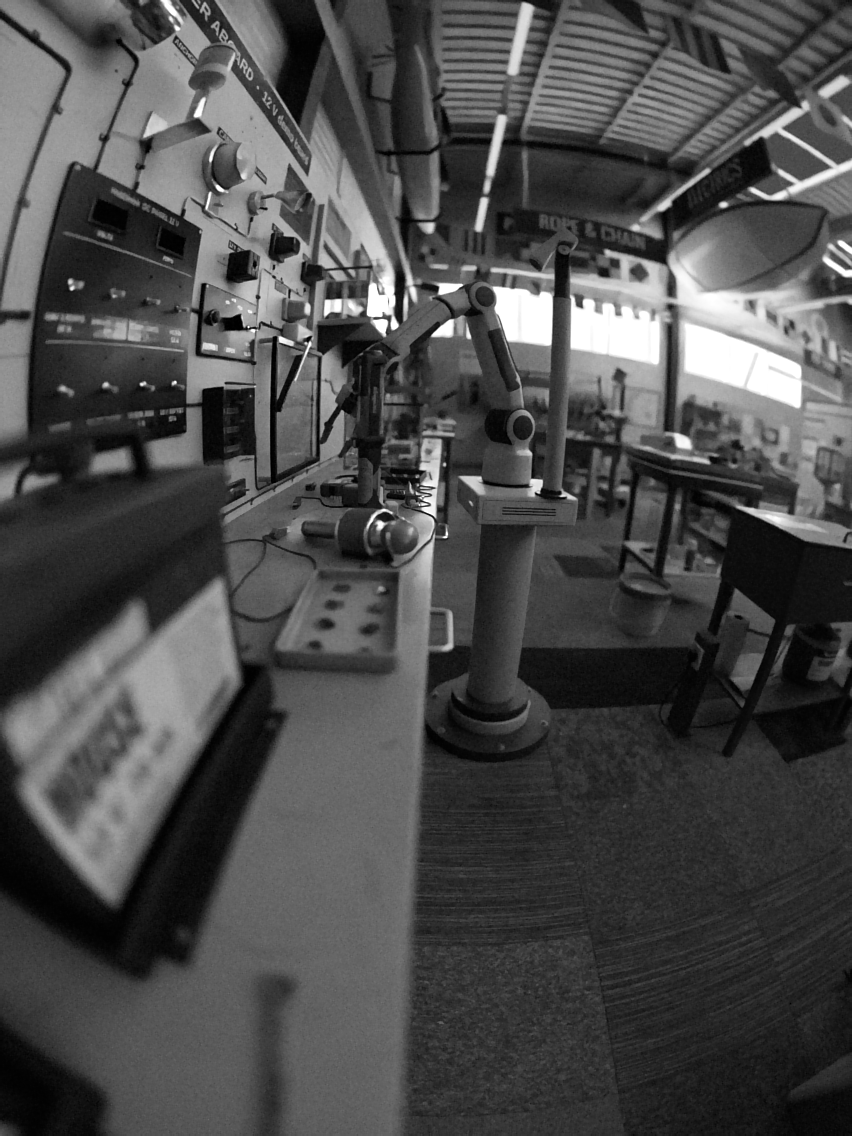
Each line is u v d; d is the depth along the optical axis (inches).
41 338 11.04
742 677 57.99
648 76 81.93
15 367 10.27
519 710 59.31
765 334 263.75
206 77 9.25
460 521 174.62
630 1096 11.48
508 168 222.53
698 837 40.32
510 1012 22.85
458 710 60.88
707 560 103.37
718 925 27.52
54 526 5.11
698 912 30.03
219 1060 3.06
